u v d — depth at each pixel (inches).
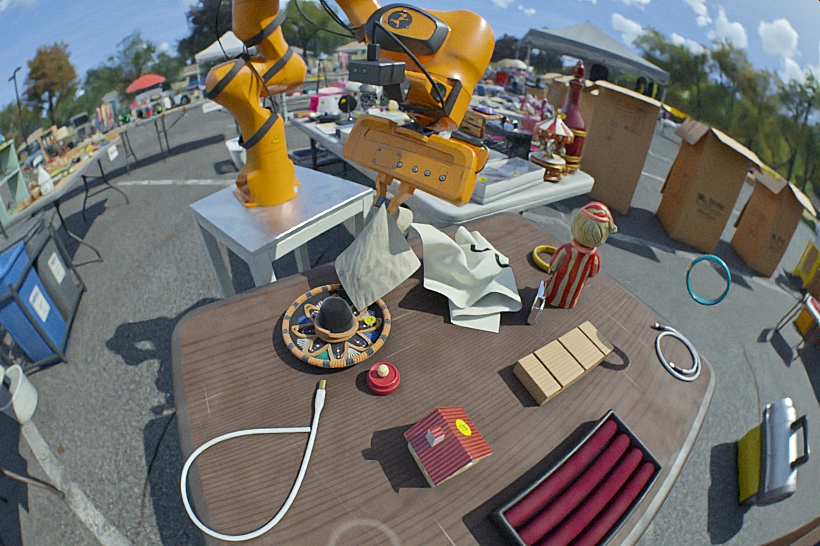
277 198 29.94
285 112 189.44
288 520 8.80
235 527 8.19
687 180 74.38
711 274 69.38
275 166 28.29
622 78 1460.98
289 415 12.39
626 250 76.78
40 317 35.05
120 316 52.40
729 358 43.20
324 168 114.84
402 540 8.48
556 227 84.23
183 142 177.02
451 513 9.28
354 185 33.72
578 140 34.56
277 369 14.23
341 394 13.39
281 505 9.24
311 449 11.15
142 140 218.88
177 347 14.67
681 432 10.24
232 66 20.44
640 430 10.95
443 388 13.73
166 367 44.44
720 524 17.26
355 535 8.59
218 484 9.46
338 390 13.55
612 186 95.02
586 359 13.60
